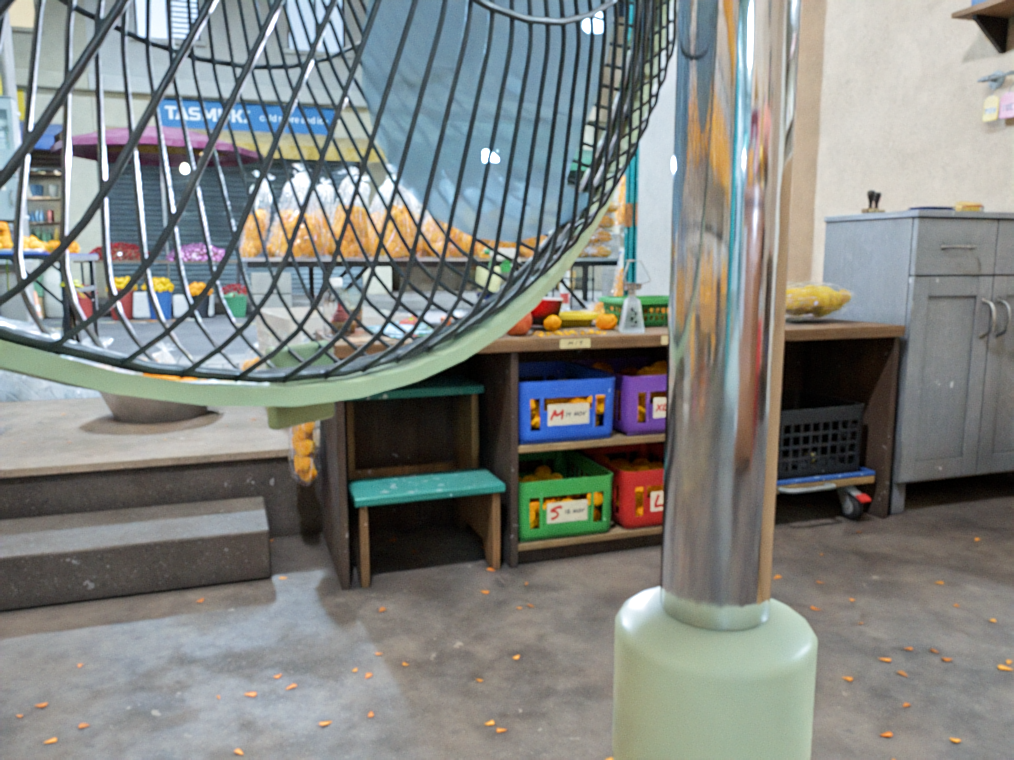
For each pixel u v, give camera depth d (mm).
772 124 201
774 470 219
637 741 225
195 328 8309
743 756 211
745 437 212
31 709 1307
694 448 216
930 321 2228
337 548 1818
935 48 2792
